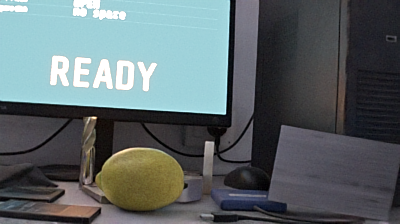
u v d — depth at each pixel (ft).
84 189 2.316
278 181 2.015
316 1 2.550
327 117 2.359
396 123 2.252
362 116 2.220
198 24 3.095
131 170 1.846
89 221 1.615
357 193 1.964
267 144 3.117
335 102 2.291
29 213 1.611
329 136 1.992
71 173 2.740
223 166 3.652
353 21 2.232
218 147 3.476
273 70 3.101
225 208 2.054
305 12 2.678
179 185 1.903
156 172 1.851
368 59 2.241
